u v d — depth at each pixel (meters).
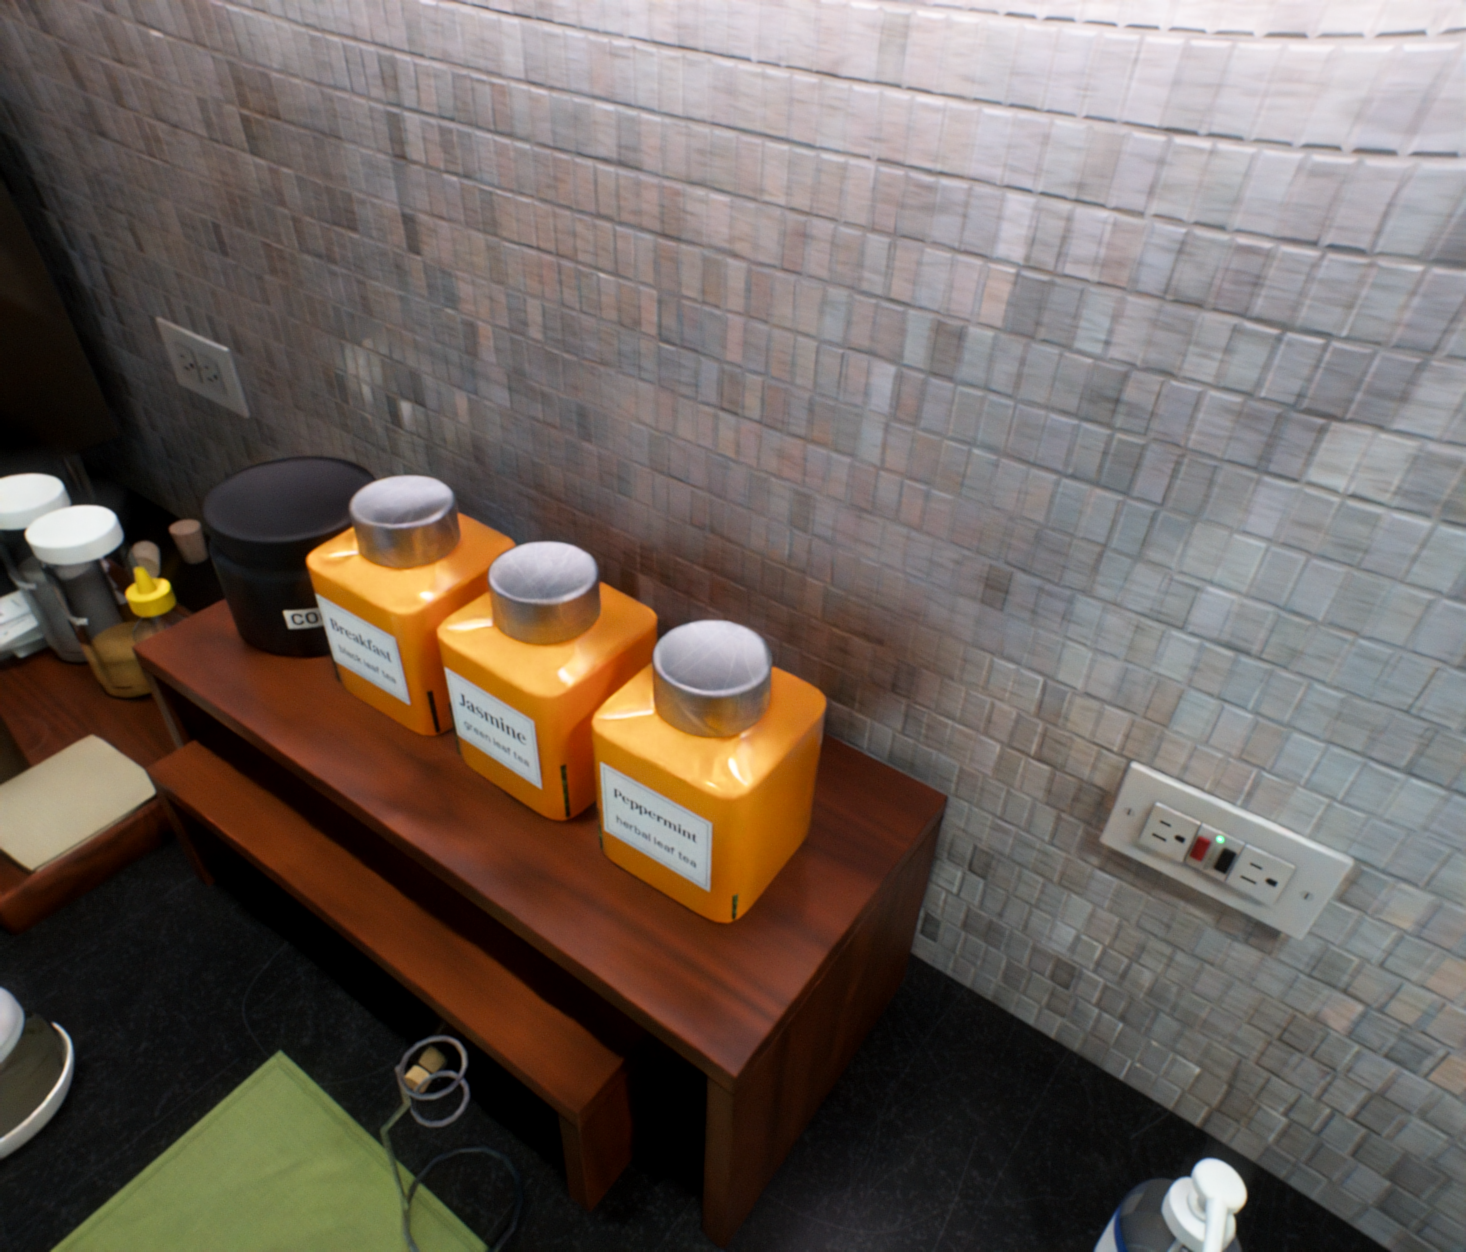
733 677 0.533
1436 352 0.419
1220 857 0.588
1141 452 0.506
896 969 0.762
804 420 0.619
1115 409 0.503
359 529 0.641
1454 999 0.561
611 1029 0.628
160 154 0.893
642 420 0.703
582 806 0.646
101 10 0.837
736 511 0.692
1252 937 0.616
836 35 0.494
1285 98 0.407
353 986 0.790
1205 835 0.589
